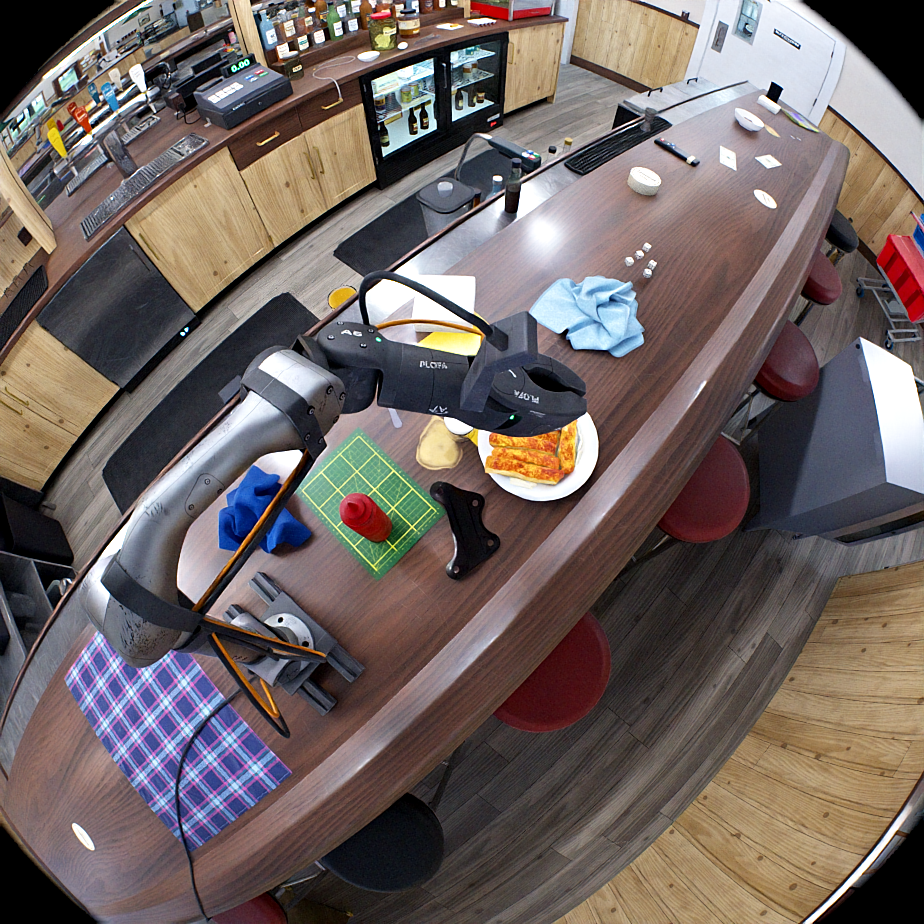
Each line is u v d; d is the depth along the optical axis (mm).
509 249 961
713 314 913
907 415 998
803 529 1589
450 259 987
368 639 718
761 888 658
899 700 802
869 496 1070
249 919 712
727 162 1127
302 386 313
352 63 1627
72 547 1808
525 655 678
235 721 667
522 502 787
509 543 766
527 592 718
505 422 470
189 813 597
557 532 763
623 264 952
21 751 568
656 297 923
